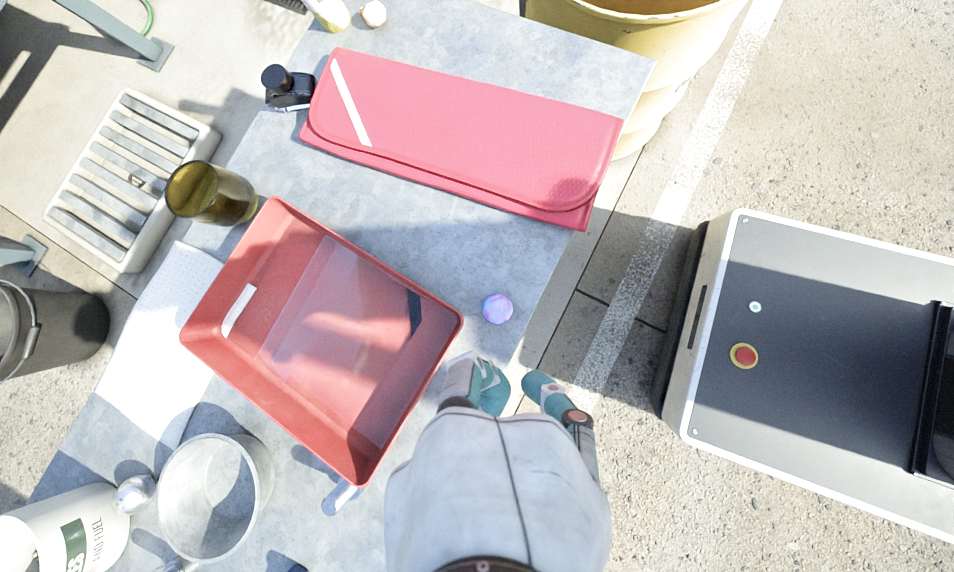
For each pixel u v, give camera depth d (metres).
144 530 0.491
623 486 0.941
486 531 0.121
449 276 0.485
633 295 1.019
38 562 0.476
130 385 0.528
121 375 0.534
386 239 0.509
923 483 0.651
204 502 0.475
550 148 0.462
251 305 0.517
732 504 0.897
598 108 0.493
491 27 0.542
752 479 0.899
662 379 0.876
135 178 1.363
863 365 0.697
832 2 1.074
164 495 0.446
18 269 1.381
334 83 0.528
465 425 0.156
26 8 1.651
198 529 0.450
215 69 1.409
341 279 0.502
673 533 0.906
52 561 0.409
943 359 0.663
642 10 0.970
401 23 0.569
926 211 0.941
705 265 0.831
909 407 0.674
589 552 0.127
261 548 0.462
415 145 0.490
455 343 0.468
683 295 0.901
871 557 0.837
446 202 0.505
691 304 0.842
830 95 1.029
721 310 0.753
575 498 0.137
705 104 1.081
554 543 0.122
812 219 0.980
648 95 0.746
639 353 0.991
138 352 0.536
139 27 1.515
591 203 0.449
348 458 0.438
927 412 0.663
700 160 1.055
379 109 0.509
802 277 0.740
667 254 1.024
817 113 1.026
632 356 0.992
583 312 1.033
